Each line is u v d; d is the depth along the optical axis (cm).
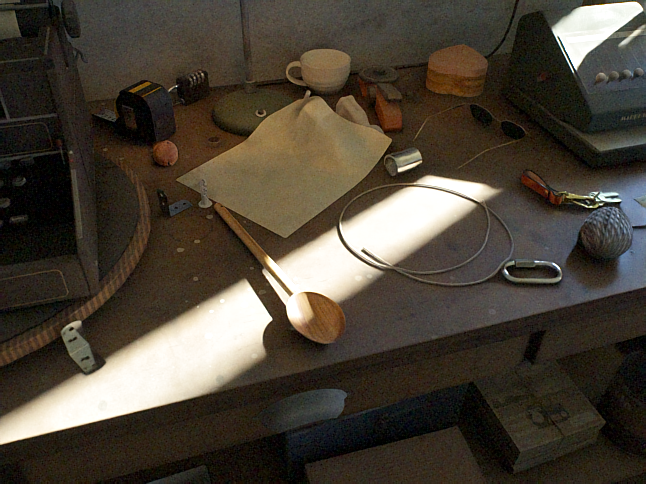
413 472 111.2
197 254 74.7
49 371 60.2
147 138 94.3
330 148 91.2
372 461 112.7
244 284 70.7
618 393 123.5
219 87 112.2
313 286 70.6
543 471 123.6
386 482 109.5
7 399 57.5
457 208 83.5
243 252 75.2
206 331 64.8
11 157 63.3
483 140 98.5
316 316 65.8
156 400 57.8
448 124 102.6
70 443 56.8
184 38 105.6
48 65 59.2
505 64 123.4
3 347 57.8
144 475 121.3
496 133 100.5
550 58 96.4
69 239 68.4
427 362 71.1
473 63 109.6
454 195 85.9
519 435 120.2
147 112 90.7
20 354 58.8
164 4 101.0
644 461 125.8
